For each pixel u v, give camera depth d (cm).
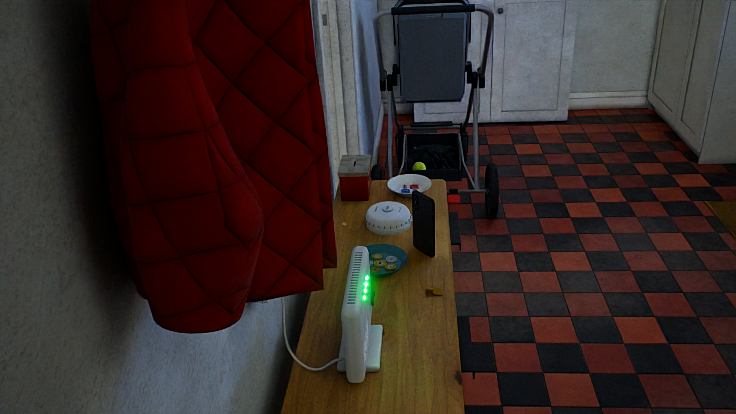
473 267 280.8
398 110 454.3
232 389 97.4
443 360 115.7
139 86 48.0
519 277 272.7
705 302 250.7
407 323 125.5
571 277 270.3
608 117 429.5
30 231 48.1
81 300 55.1
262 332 115.7
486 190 312.8
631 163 364.8
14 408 45.9
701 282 262.3
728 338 231.8
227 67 55.4
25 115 47.7
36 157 49.0
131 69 48.4
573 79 436.8
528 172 361.8
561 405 208.0
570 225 307.9
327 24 264.6
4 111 45.3
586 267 276.2
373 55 387.4
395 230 155.3
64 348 52.4
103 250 59.0
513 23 400.4
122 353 62.4
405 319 126.6
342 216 165.2
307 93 57.3
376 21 273.3
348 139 287.2
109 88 53.4
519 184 349.1
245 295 56.8
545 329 241.6
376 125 403.7
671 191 332.8
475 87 317.7
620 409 205.1
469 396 213.6
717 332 234.9
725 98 341.5
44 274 49.8
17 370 46.3
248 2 53.2
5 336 45.1
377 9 425.0
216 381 90.1
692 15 360.3
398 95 450.9
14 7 46.6
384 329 124.3
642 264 275.9
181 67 47.4
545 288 264.4
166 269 52.9
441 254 146.8
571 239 296.8
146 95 47.8
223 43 54.6
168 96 47.4
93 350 56.9
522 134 411.8
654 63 420.4
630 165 362.6
